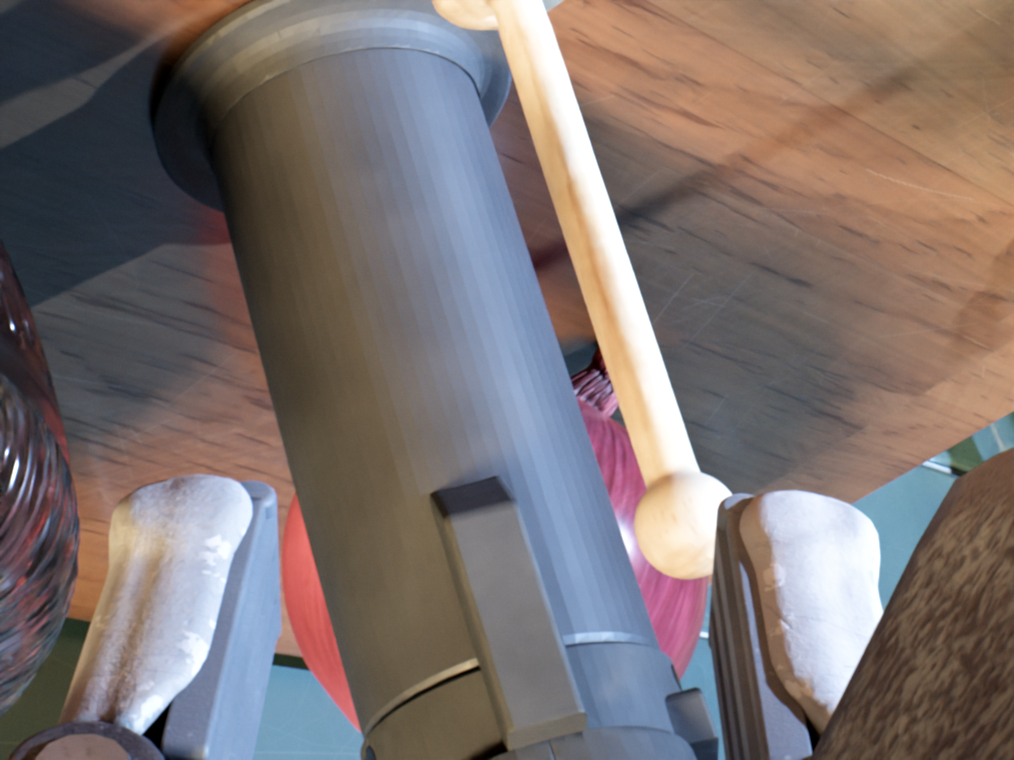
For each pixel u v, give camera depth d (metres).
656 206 0.432
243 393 0.438
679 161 0.421
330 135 0.337
